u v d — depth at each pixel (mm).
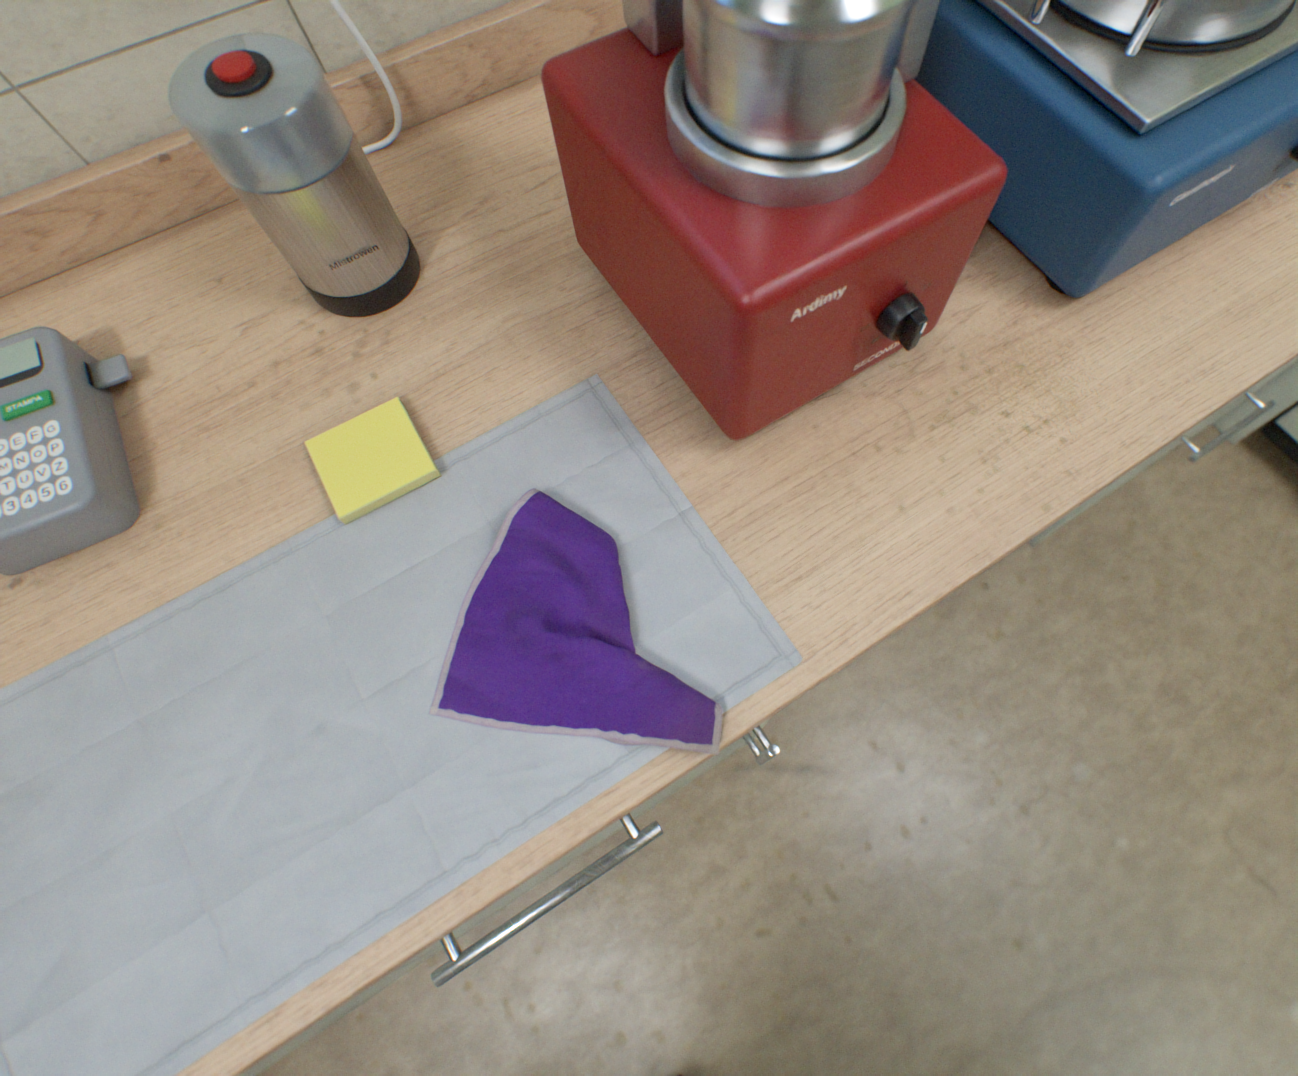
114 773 438
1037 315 575
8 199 531
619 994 1151
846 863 1227
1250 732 1314
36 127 513
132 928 407
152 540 496
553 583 485
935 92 564
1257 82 491
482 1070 1111
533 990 1152
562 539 471
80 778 437
